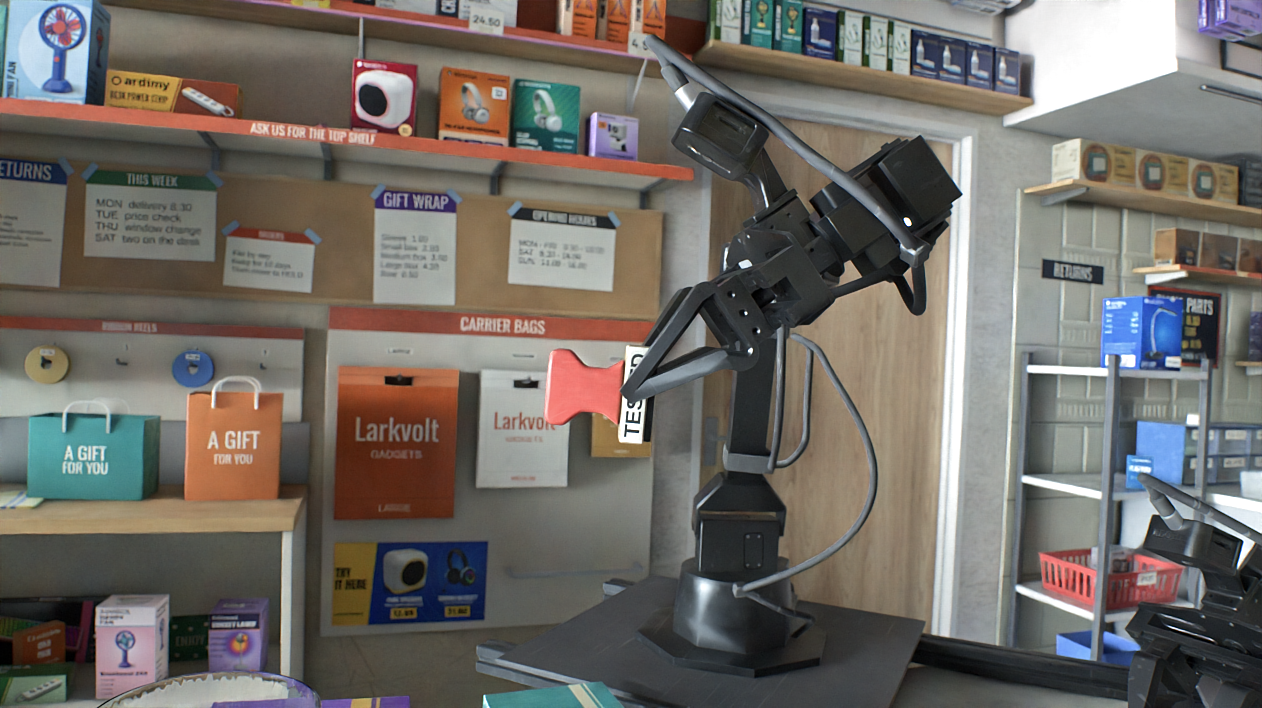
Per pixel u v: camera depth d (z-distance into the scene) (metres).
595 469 2.272
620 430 0.455
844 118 2.562
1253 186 2.851
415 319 2.110
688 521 2.386
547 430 2.164
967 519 2.703
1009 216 2.735
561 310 2.243
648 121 2.323
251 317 2.007
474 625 2.174
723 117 0.448
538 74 2.222
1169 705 0.561
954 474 2.705
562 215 2.238
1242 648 0.539
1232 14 1.992
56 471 1.691
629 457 2.302
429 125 2.134
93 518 1.548
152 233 1.921
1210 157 2.934
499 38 2.061
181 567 1.954
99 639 1.641
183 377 1.897
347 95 2.068
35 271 1.843
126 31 1.902
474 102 1.985
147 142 1.919
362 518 2.020
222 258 1.973
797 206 0.459
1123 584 2.455
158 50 1.926
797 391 2.578
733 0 2.234
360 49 2.007
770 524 0.892
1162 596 2.525
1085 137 2.786
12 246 1.827
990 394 2.722
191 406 1.762
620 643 0.880
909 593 2.729
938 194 0.466
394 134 1.914
